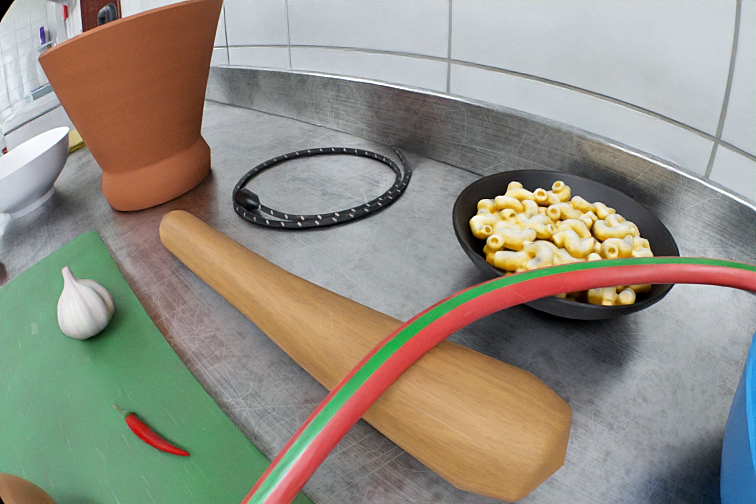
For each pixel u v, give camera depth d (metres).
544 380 0.196
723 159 0.229
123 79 0.249
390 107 0.407
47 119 1.432
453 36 0.338
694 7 0.186
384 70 0.409
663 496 0.134
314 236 0.300
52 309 0.214
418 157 0.411
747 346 0.197
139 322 0.211
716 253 0.250
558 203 0.261
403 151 0.424
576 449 0.162
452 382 0.140
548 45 0.286
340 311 0.177
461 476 0.128
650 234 0.245
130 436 0.151
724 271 0.150
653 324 0.222
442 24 0.337
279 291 0.194
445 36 0.343
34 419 0.144
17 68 2.908
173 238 0.253
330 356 0.165
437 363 0.147
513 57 0.312
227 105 0.615
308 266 0.272
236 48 0.563
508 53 0.313
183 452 0.143
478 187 0.278
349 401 0.129
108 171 0.318
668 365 0.195
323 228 0.308
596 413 0.177
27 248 0.296
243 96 0.578
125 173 0.318
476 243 0.252
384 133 0.431
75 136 0.576
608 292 0.197
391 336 0.144
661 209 0.272
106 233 0.311
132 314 0.216
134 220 0.327
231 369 0.202
